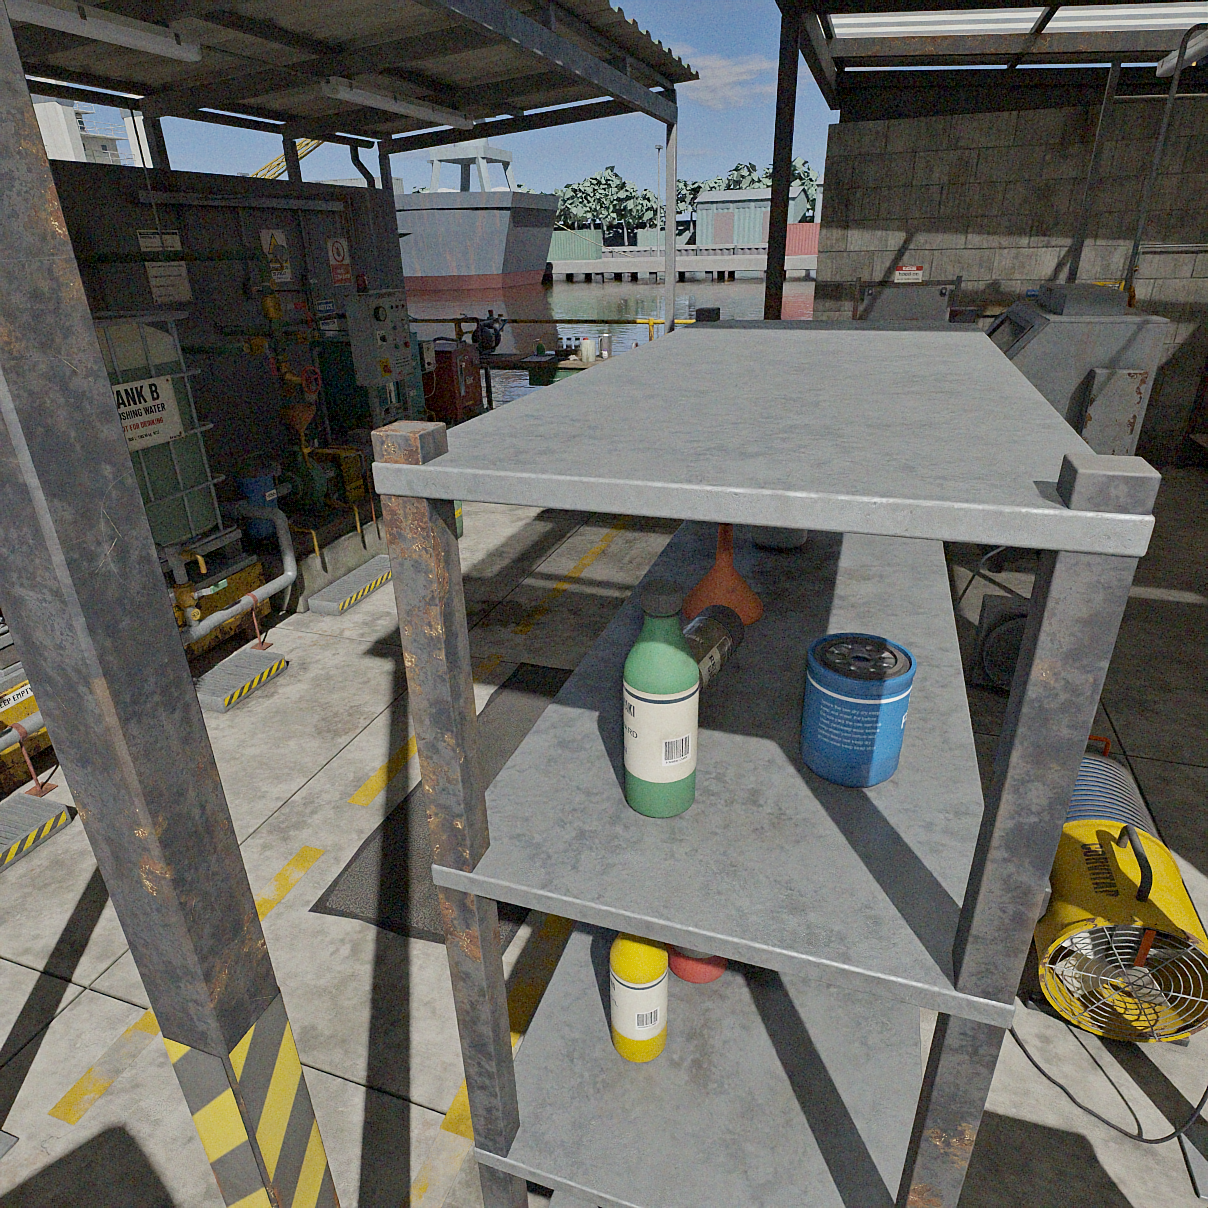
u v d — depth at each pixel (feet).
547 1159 2.609
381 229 21.610
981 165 19.454
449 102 16.600
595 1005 3.131
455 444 1.795
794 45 11.546
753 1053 2.929
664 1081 2.840
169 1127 5.649
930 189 19.992
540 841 2.201
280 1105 2.687
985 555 10.807
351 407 17.371
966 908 1.716
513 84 16.055
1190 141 18.022
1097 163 13.629
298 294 18.846
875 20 15.456
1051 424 1.828
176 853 2.130
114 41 9.412
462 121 16.713
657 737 2.147
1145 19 14.644
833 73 17.237
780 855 2.128
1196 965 6.009
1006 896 1.595
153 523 10.878
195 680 11.068
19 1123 5.702
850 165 20.342
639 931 1.969
